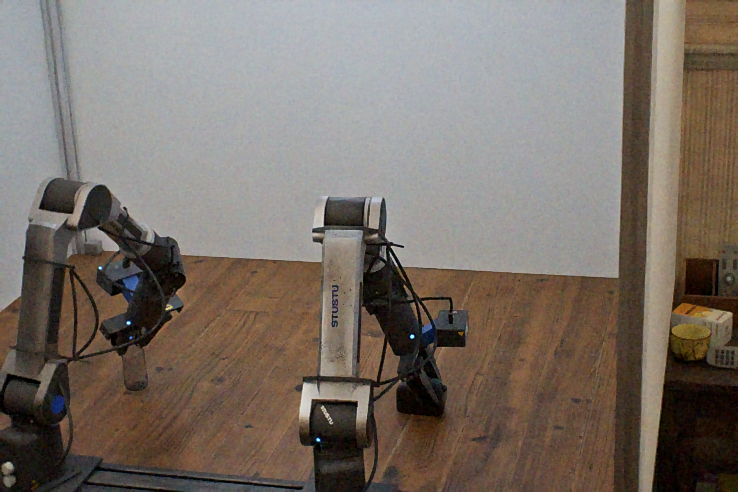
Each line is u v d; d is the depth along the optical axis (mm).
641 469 1643
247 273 2802
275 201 2820
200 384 2324
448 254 2765
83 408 2258
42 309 1885
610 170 2620
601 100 2577
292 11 2667
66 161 2880
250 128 2776
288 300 2657
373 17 2631
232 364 2394
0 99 2625
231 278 2779
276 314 2595
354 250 1809
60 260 1895
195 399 2271
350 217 1856
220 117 2784
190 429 2172
